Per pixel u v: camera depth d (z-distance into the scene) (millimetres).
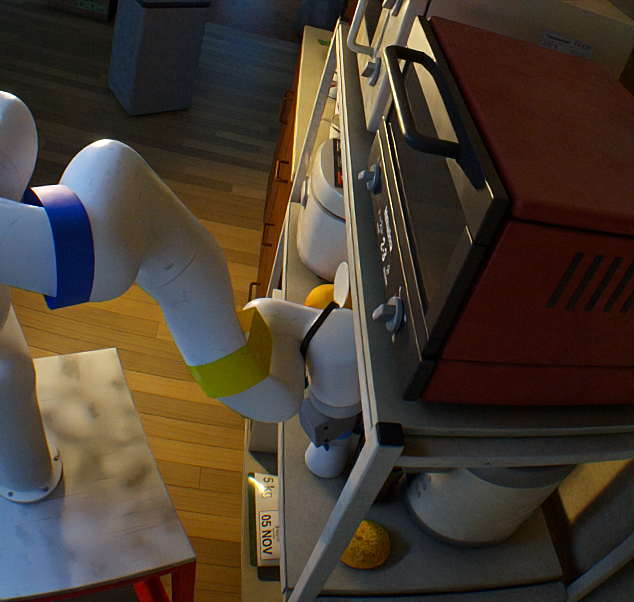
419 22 620
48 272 365
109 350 874
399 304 460
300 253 1119
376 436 392
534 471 622
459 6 730
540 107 500
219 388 495
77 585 510
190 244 489
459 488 647
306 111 1715
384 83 757
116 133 2623
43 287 372
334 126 1541
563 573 770
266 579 1078
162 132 2782
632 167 452
